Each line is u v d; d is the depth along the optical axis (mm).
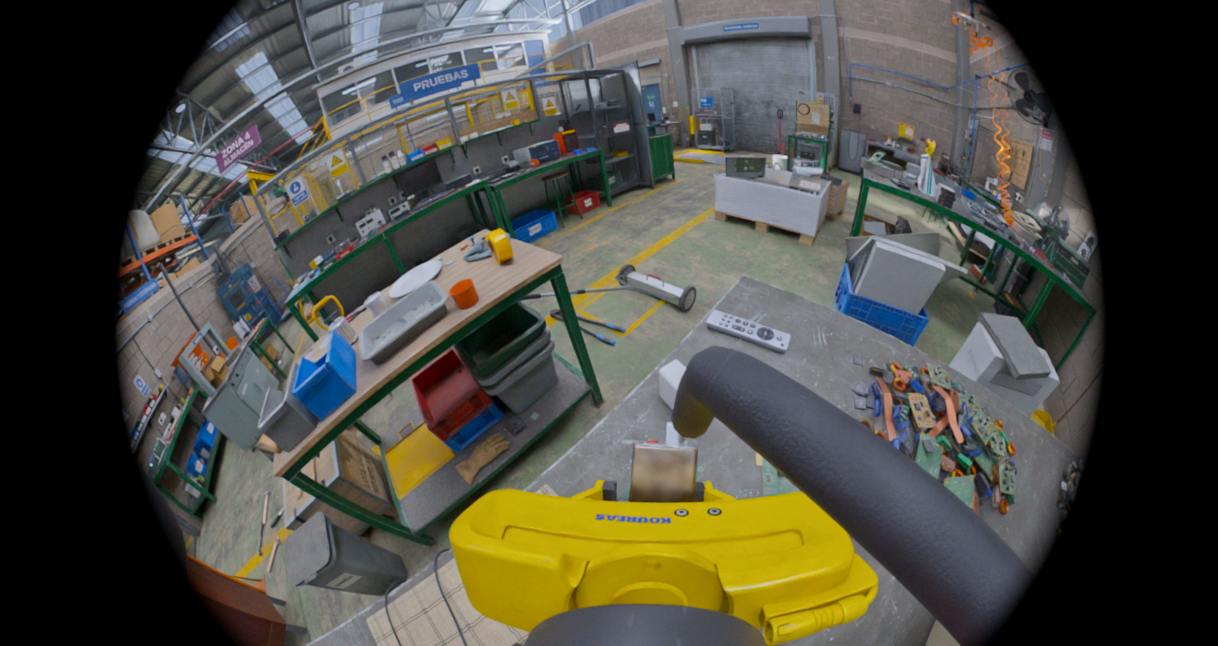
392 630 147
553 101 3059
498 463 1057
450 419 1018
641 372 1530
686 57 5389
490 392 1035
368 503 863
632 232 2892
